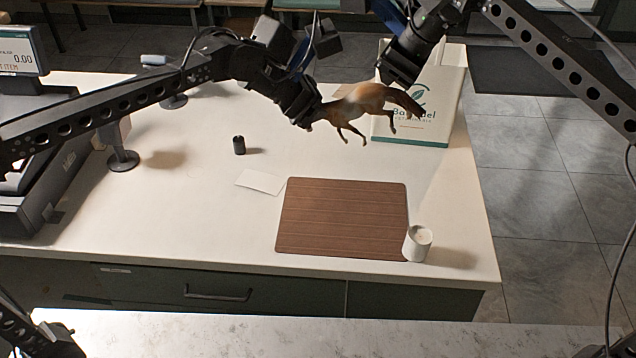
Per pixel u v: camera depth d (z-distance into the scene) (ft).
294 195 4.095
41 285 4.996
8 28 3.773
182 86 2.251
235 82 5.394
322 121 4.862
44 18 12.994
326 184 4.190
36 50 3.848
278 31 2.546
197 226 3.862
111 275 3.860
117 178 4.271
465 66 4.038
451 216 3.926
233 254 3.657
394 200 4.047
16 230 3.684
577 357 2.407
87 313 3.254
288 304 3.922
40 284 5.005
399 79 2.552
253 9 12.441
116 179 4.262
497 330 3.149
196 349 3.064
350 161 4.420
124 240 3.761
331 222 3.873
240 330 3.158
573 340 3.096
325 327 3.171
